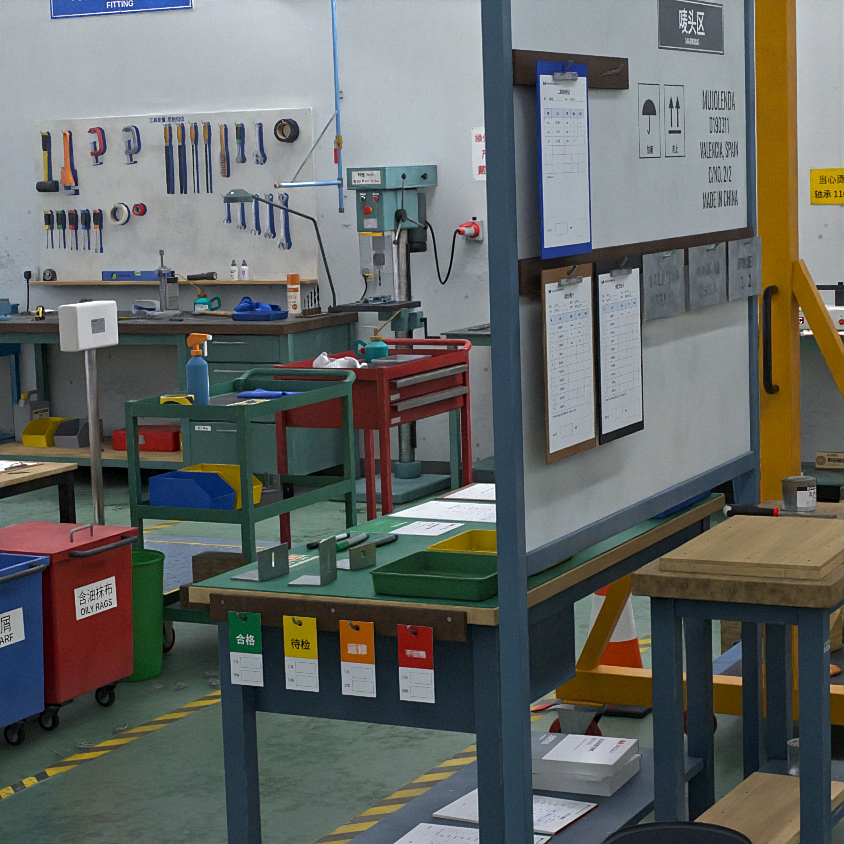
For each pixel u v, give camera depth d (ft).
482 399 33.505
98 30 35.892
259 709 13.358
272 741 18.984
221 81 34.922
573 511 12.673
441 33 32.998
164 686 21.136
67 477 22.859
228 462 33.085
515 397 11.759
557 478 12.434
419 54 33.217
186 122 35.258
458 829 14.382
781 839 13.719
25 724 19.858
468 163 33.078
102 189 36.201
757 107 16.217
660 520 14.820
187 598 22.532
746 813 14.281
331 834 16.279
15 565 18.591
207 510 21.843
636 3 13.402
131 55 35.656
